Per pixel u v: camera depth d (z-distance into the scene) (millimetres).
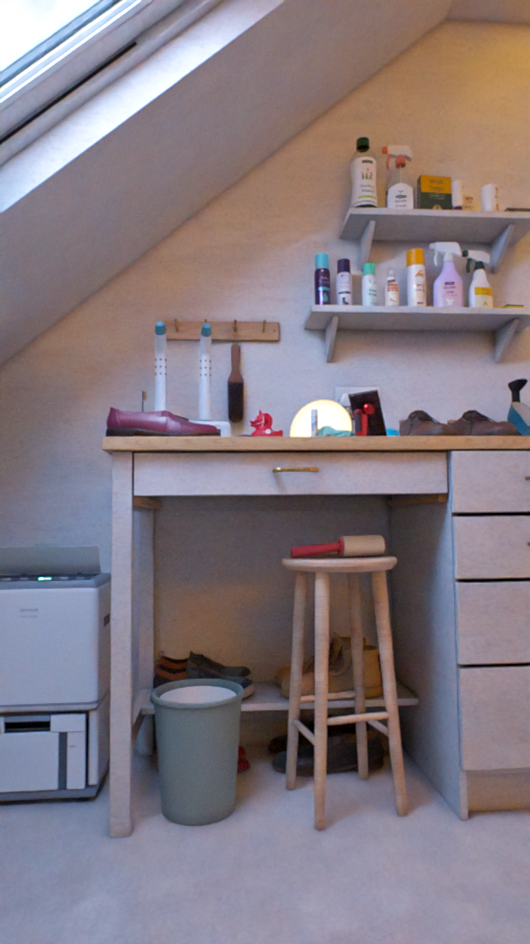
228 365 1915
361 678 1561
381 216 1824
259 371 1920
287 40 1504
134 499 1368
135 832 1314
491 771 1381
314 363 1936
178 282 1923
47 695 1460
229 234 1947
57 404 1866
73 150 1304
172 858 1211
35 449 1851
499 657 1364
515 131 2048
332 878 1138
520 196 2031
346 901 1069
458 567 1372
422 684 1598
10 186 1288
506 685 1360
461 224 1879
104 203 1528
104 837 1294
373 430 1483
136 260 1918
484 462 1396
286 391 1922
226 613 1856
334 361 1941
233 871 1164
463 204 1937
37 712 1574
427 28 2019
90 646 1477
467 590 1370
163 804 1379
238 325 1910
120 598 1330
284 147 1983
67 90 1283
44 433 1856
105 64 1290
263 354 1926
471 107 2043
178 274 1925
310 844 1257
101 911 1049
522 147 2045
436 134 2026
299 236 1964
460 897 1076
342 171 1992
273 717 1832
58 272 1646
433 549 1510
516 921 1011
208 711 1343
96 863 1196
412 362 1960
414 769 1626
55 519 1839
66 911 1050
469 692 1353
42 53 1219
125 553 1338
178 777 1344
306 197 1976
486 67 2058
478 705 1352
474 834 1290
